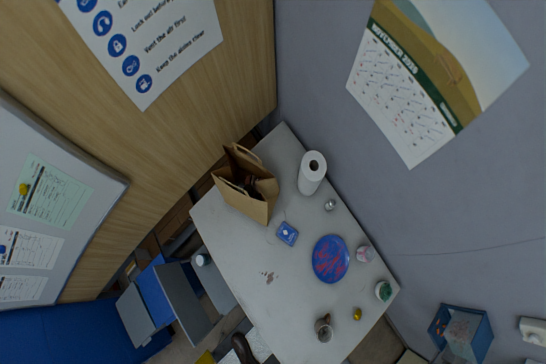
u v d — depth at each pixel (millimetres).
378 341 1384
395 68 348
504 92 145
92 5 186
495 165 211
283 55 723
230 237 937
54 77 187
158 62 418
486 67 161
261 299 862
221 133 863
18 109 120
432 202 434
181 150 728
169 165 725
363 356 1356
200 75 562
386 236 773
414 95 340
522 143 137
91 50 244
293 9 510
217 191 996
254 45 639
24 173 176
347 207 1003
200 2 390
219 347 1036
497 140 191
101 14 216
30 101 149
